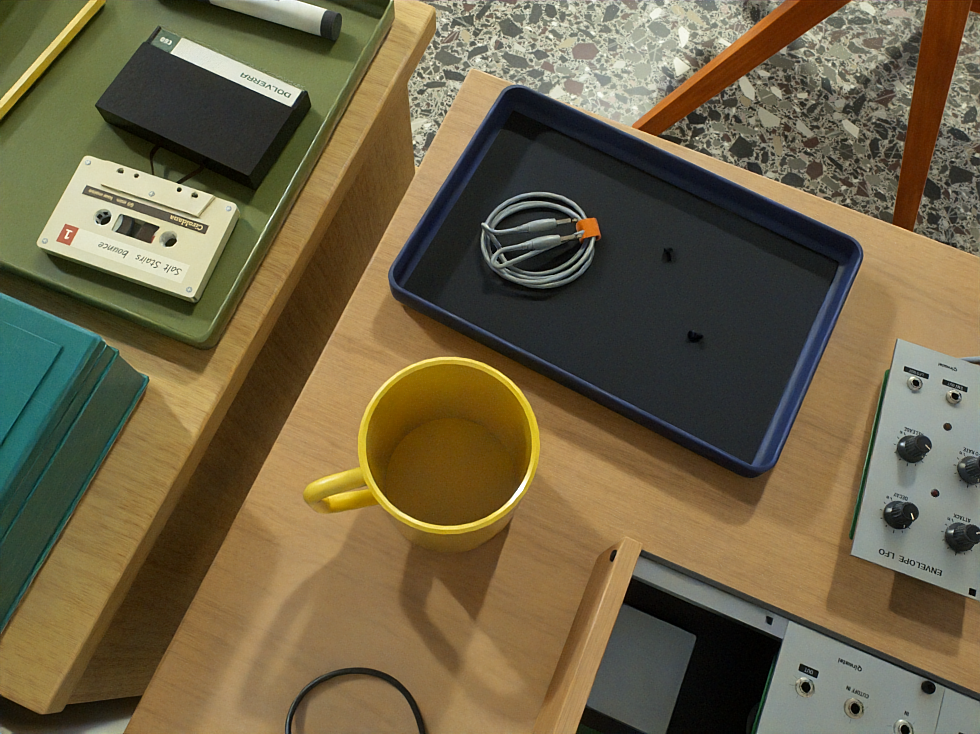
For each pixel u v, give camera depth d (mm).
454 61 1462
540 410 482
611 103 1443
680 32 1496
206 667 432
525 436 402
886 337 502
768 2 1523
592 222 508
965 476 450
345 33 559
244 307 497
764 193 532
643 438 478
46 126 529
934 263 519
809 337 497
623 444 477
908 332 504
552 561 455
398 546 455
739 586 453
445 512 456
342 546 454
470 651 439
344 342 492
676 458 475
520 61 1466
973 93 1471
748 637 439
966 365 474
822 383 492
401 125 627
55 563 447
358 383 484
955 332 505
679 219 519
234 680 431
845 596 453
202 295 495
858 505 463
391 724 426
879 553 439
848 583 455
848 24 1512
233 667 433
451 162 533
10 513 399
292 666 434
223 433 529
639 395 482
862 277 515
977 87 1475
